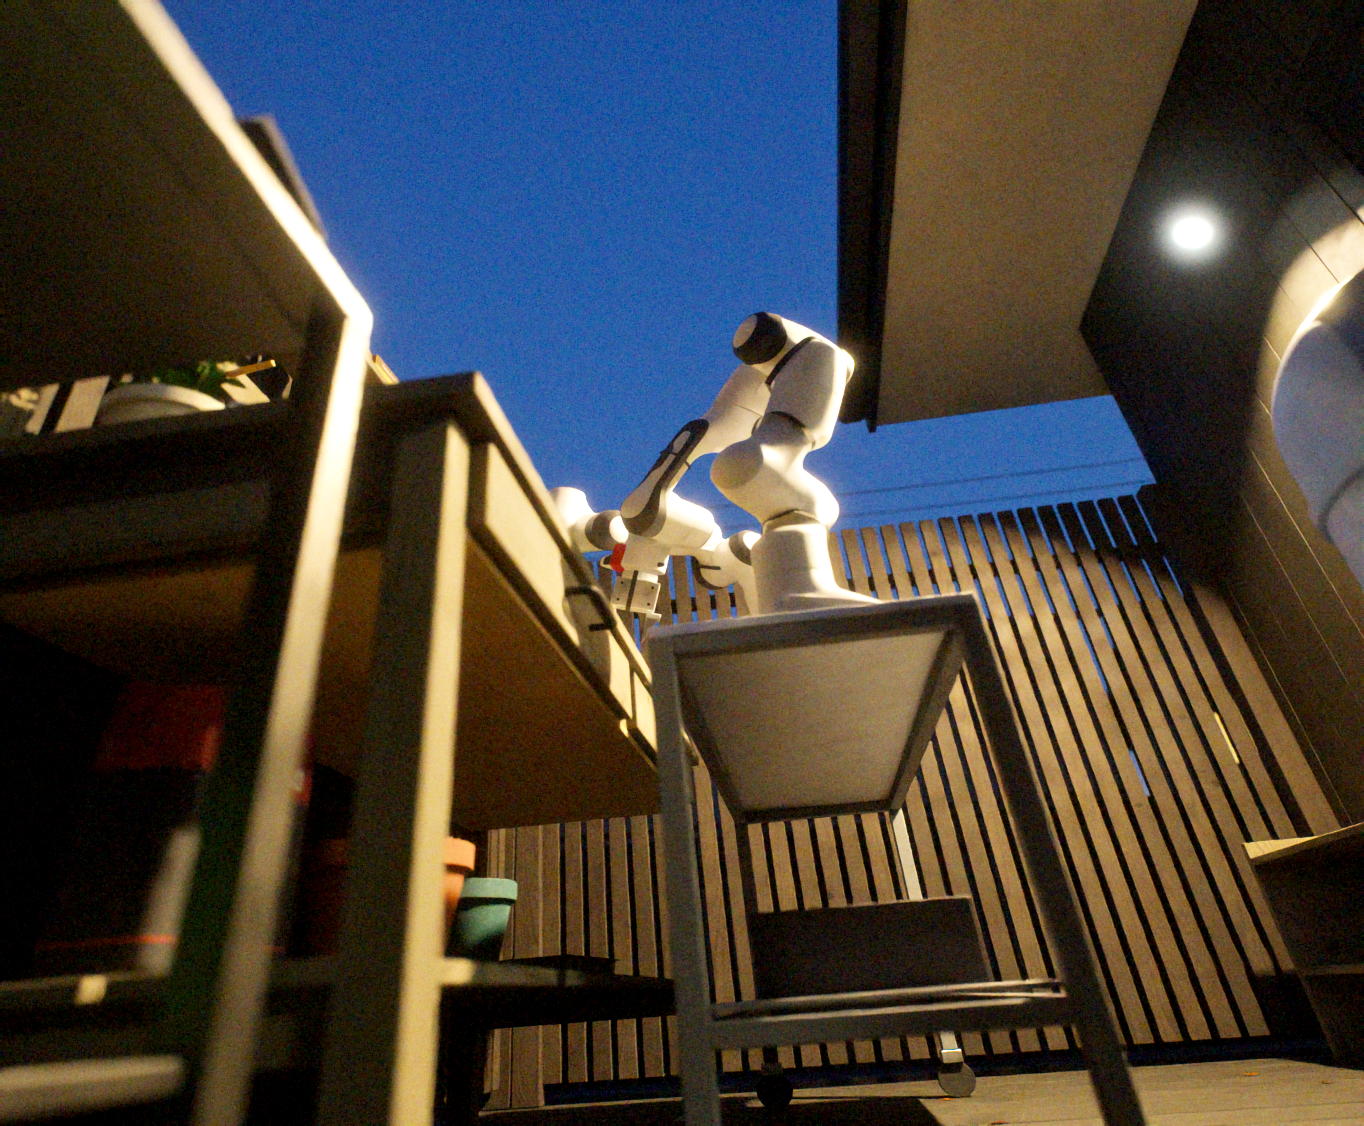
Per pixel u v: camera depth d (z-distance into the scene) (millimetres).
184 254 603
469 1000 1245
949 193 2625
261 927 436
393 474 782
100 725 1069
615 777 1621
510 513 867
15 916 888
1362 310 985
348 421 629
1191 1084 1618
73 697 1007
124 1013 555
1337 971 1735
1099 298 2993
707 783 2462
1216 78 2130
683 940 840
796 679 1199
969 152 2499
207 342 681
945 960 938
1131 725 2377
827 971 948
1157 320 2621
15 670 963
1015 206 2685
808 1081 3823
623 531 1832
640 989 1383
